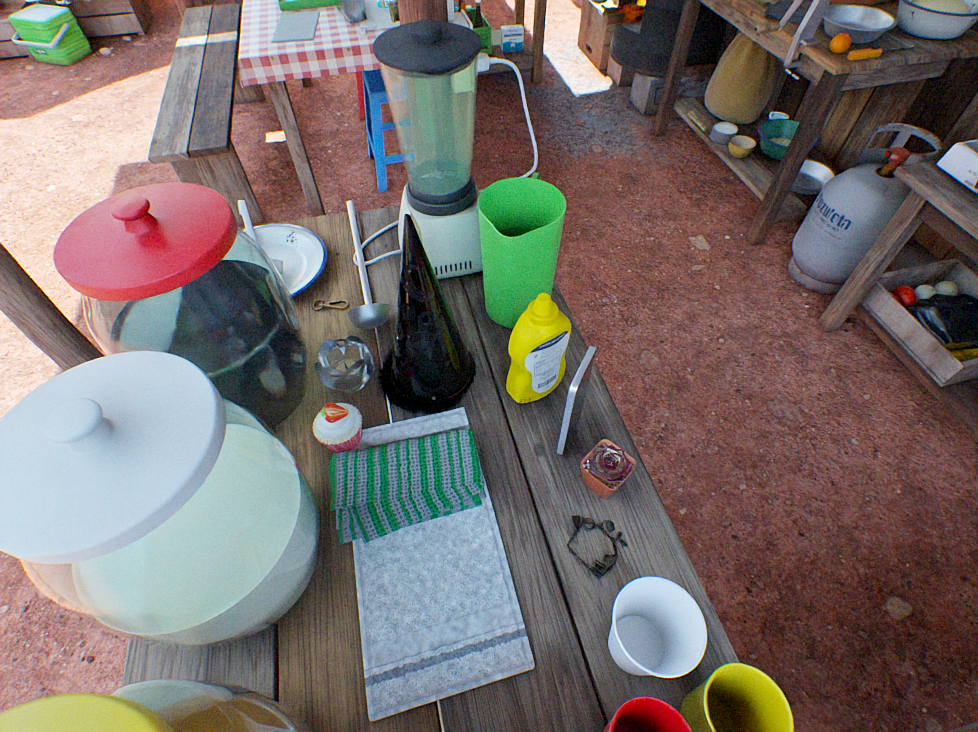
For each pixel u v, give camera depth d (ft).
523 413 2.591
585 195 8.098
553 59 11.043
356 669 1.924
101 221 1.890
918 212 4.981
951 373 5.228
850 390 5.833
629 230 7.570
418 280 2.153
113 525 1.208
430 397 2.558
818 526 4.901
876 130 5.605
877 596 4.520
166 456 1.311
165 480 1.274
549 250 2.508
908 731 3.938
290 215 7.866
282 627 2.013
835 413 5.644
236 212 7.553
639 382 5.924
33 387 5.969
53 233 7.666
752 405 5.717
